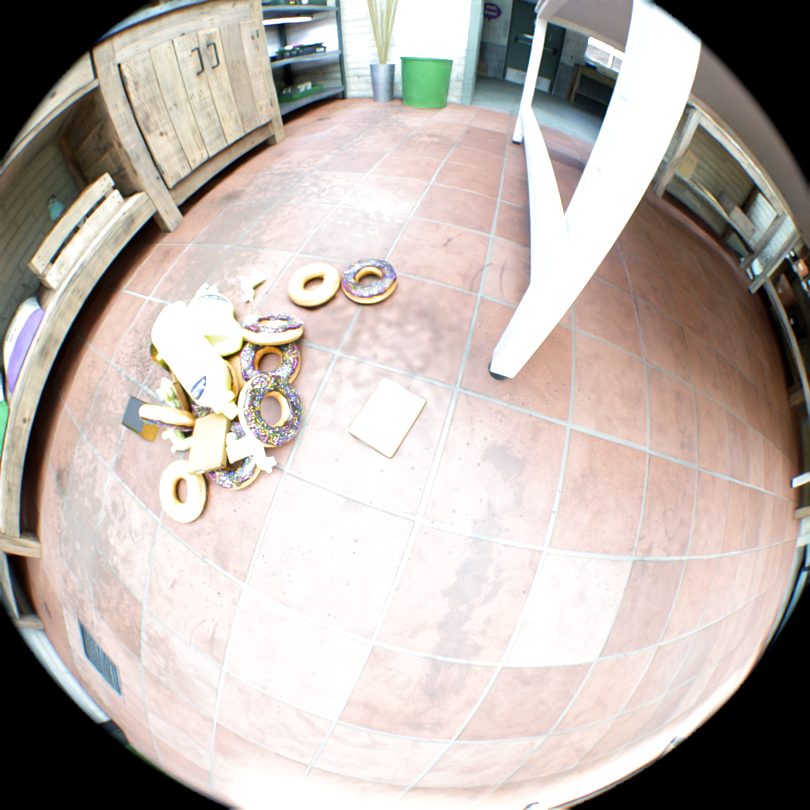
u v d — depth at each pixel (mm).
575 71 2021
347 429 416
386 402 417
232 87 493
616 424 415
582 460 392
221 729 147
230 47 329
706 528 305
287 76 1131
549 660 255
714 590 224
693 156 569
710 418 409
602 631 263
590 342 482
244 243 596
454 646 283
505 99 1562
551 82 2579
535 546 344
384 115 1057
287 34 768
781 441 339
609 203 144
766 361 498
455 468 393
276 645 274
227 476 352
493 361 421
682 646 181
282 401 389
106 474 358
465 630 294
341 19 685
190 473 323
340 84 1241
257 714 195
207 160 639
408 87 1034
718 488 337
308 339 477
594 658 240
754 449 357
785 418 375
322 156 804
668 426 409
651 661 195
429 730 203
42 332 289
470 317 496
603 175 128
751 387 443
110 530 310
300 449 403
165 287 553
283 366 418
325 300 488
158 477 370
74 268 363
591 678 218
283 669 254
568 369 456
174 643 238
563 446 402
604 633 261
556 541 343
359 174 722
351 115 1077
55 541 246
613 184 129
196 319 389
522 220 635
